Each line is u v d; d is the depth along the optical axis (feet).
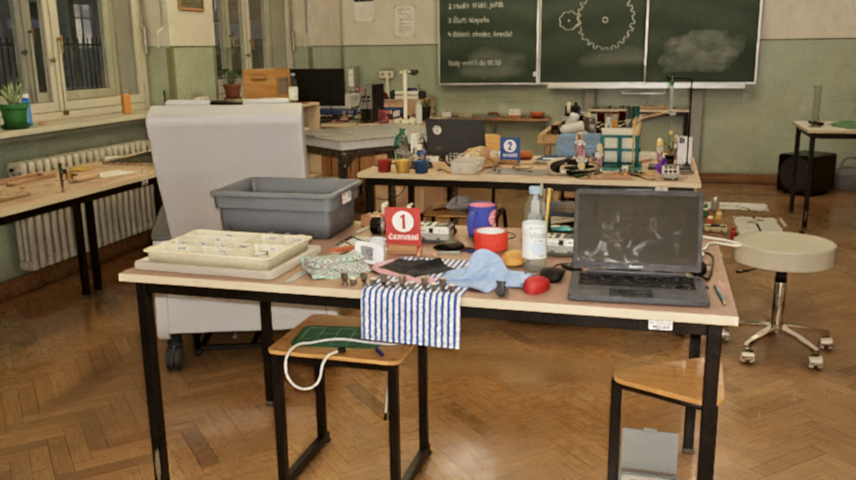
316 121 20.518
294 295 7.014
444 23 26.412
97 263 14.806
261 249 7.629
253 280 7.034
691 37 24.669
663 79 25.159
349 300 6.881
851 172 24.151
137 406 10.136
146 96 18.674
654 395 6.877
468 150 13.479
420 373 8.516
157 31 17.888
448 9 26.279
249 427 9.530
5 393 10.579
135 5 18.118
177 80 18.692
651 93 25.232
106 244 16.572
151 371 7.589
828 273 15.558
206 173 10.078
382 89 21.318
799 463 8.541
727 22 24.304
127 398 10.375
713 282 6.786
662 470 8.009
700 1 24.374
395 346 7.823
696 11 24.467
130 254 17.766
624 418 9.627
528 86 26.751
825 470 8.394
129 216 17.244
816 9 23.966
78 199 11.804
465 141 14.170
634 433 8.091
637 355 11.577
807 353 11.564
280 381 7.869
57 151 15.713
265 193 8.461
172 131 9.716
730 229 18.188
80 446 9.126
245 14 22.874
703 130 25.584
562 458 8.712
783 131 24.961
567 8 25.547
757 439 9.071
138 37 18.279
